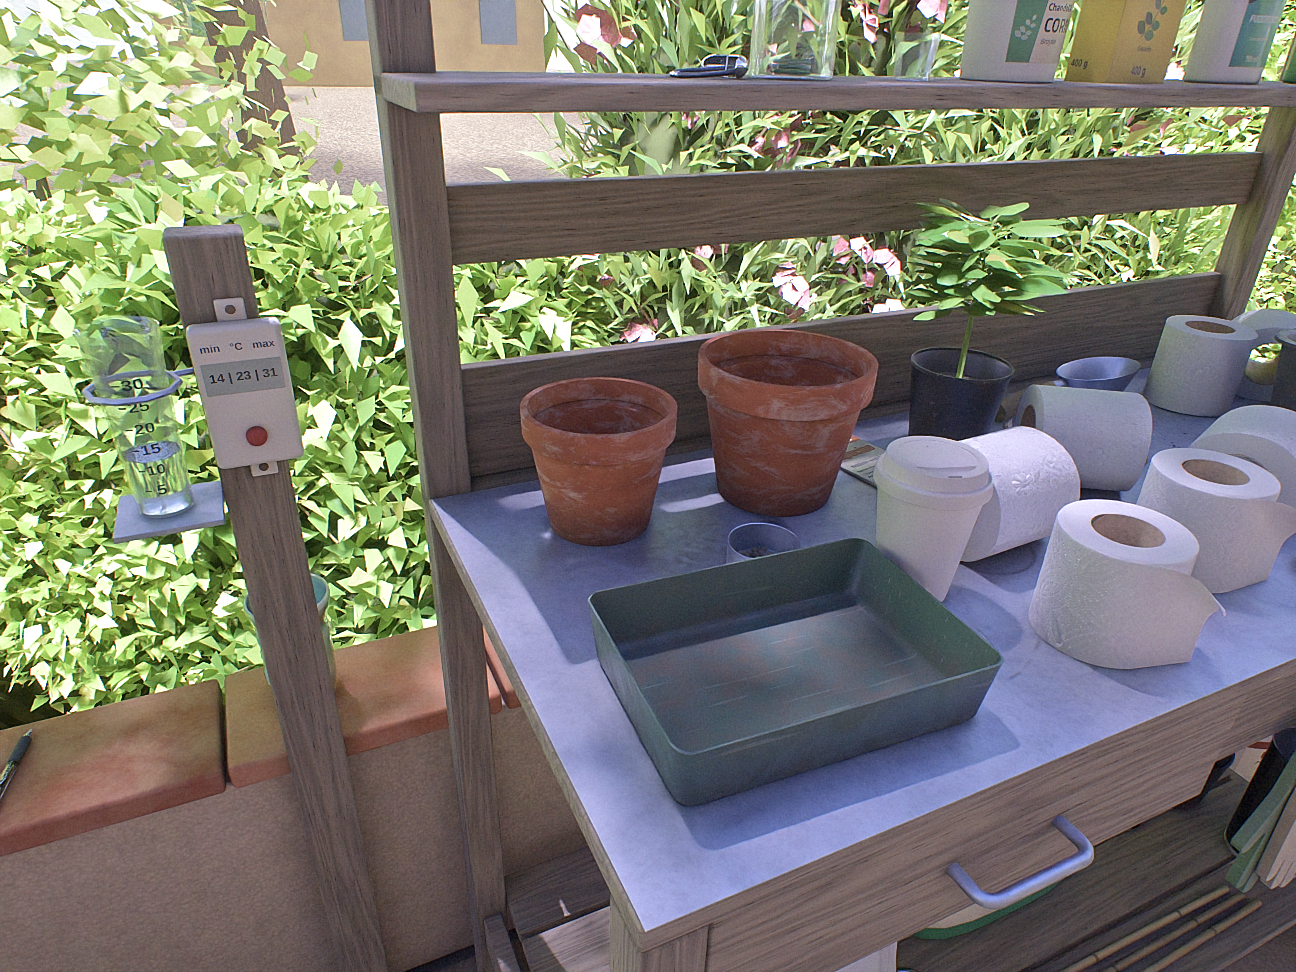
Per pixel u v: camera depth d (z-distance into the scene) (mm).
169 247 676
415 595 1671
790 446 772
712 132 1401
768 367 886
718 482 857
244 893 1074
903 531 660
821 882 510
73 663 1278
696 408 966
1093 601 620
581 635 655
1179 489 708
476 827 1074
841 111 1605
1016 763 549
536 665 622
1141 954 1106
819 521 821
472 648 945
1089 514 655
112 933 1015
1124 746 610
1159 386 1101
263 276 1347
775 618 674
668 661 624
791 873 480
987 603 707
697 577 641
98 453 1235
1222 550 708
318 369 1440
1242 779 1414
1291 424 810
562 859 1221
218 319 710
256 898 1086
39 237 1218
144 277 1215
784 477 795
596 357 882
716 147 1480
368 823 1111
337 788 988
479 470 882
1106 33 867
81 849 947
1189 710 616
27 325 1241
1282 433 789
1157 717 598
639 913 448
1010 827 589
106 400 664
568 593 704
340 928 1090
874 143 1542
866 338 1028
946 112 1502
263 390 735
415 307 751
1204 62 959
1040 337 1161
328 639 1046
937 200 981
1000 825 581
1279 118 1165
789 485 801
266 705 1060
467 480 850
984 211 900
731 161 1459
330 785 982
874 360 803
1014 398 1042
